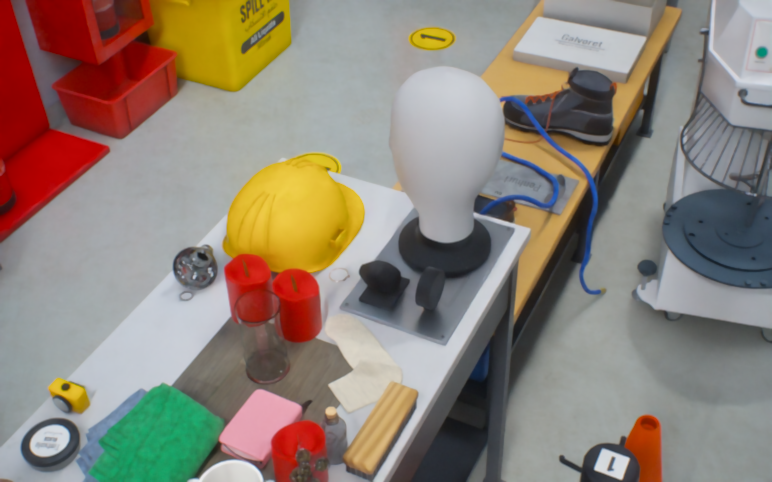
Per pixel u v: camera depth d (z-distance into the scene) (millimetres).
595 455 1187
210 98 3628
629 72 2764
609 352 2584
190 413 1369
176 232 3027
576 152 2509
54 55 3416
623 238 2939
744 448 2332
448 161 1494
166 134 3451
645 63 2842
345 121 3480
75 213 3116
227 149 3367
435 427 1600
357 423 1424
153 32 3645
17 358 2633
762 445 2337
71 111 3453
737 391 2468
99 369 1522
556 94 2521
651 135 3347
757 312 2502
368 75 3721
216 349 1545
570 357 2574
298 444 1284
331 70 3758
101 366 1527
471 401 2320
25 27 3256
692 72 3665
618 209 3047
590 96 2429
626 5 2886
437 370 1499
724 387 2479
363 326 1572
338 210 1698
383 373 1485
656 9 2920
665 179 3159
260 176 1694
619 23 2933
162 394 1374
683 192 2586
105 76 3635
